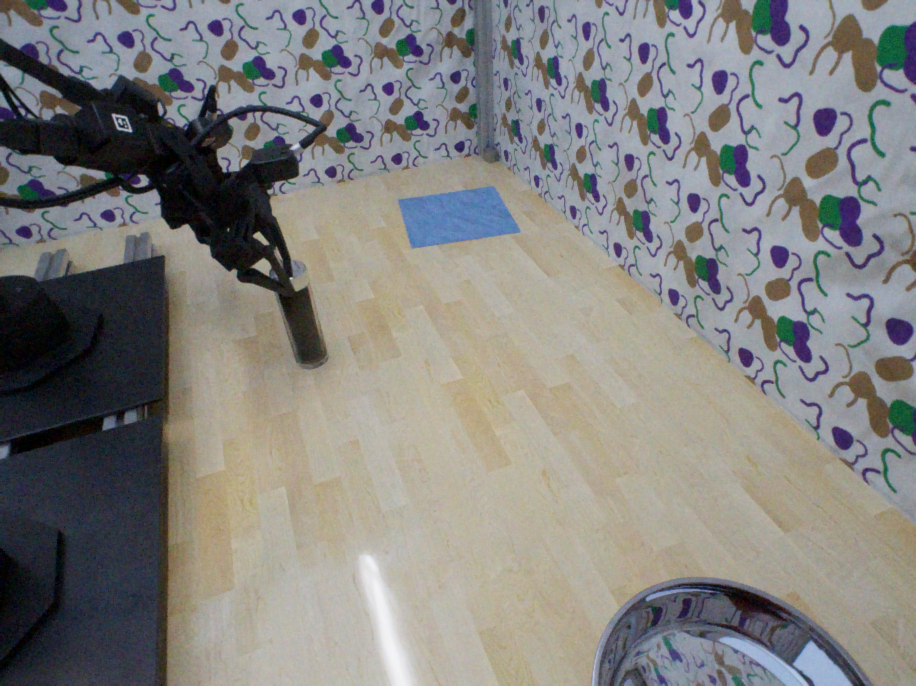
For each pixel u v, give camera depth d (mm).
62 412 733
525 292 956
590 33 900
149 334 847
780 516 620
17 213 1135
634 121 856
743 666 505
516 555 602
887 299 566
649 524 621
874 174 545
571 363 819
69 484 645
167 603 583
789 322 685
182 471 710
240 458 721
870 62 522
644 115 831
